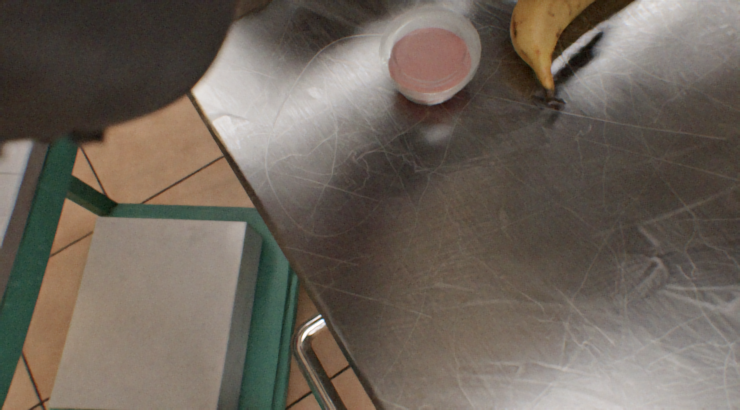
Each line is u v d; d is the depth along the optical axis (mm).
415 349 303
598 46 357
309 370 407
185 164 1373
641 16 362
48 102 85
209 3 107
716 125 334
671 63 350
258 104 360
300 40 374
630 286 306
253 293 1018
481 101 350
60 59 79
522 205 326
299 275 326
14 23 66
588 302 305
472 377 296
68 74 82
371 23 375
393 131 348
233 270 940
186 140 1395
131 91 101
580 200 325
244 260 964
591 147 335
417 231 325
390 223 328
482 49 363
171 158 1381
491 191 330
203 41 113
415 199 332
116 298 938
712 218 316
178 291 935
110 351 910
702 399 286
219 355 895
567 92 348
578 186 327
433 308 310
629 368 293
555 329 302
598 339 299
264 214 339
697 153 329
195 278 940
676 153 330
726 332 296
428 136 345
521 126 343
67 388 895
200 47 113
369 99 356
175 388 883
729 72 345
